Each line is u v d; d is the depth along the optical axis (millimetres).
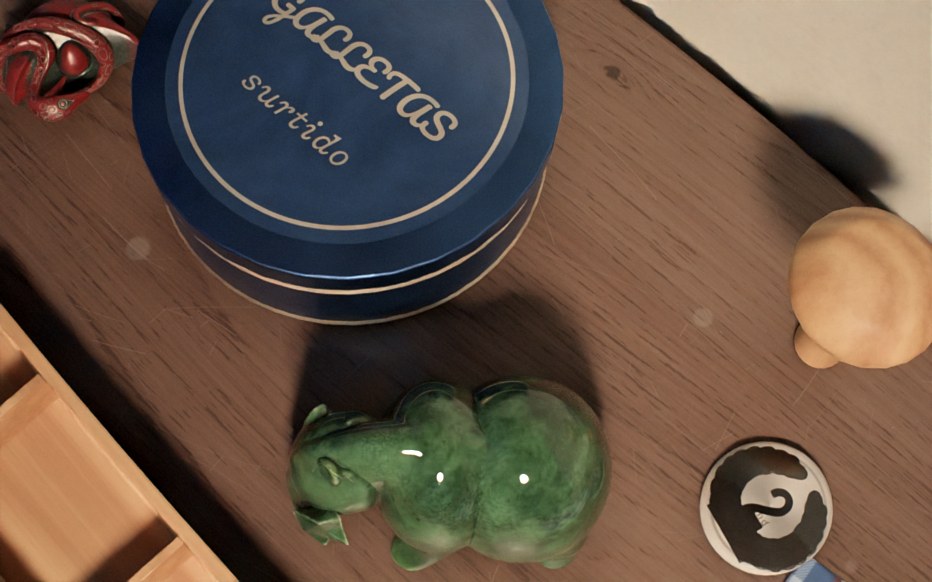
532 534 510
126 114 617
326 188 539
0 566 544
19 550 546
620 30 641
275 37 560
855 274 509
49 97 590
